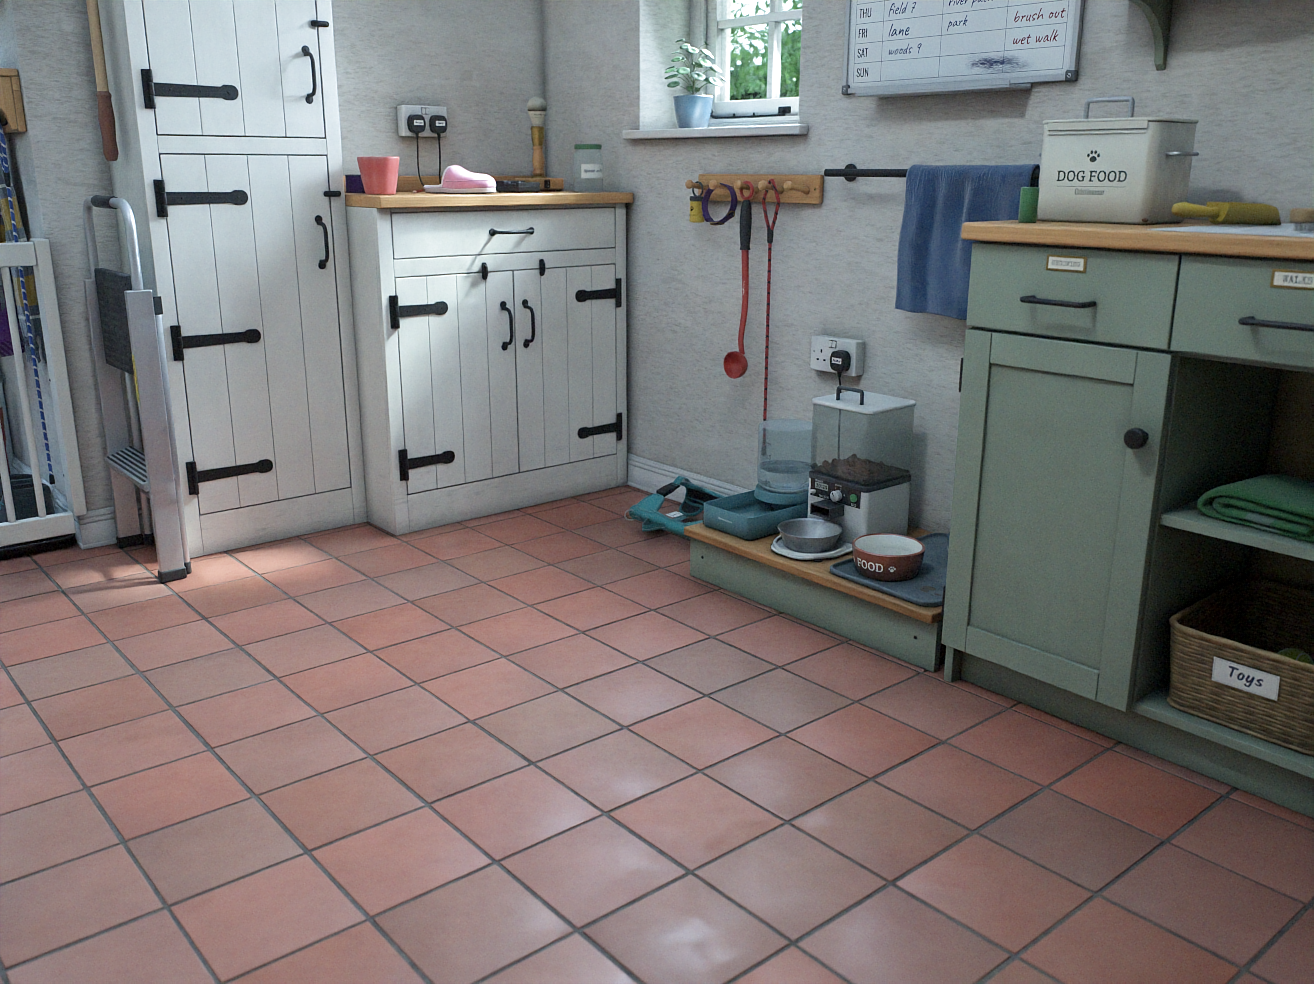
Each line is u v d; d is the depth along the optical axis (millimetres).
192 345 2795
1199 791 1833
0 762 1912
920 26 2494
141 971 1417
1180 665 1870
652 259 3338
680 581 2756
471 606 2596
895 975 1413
